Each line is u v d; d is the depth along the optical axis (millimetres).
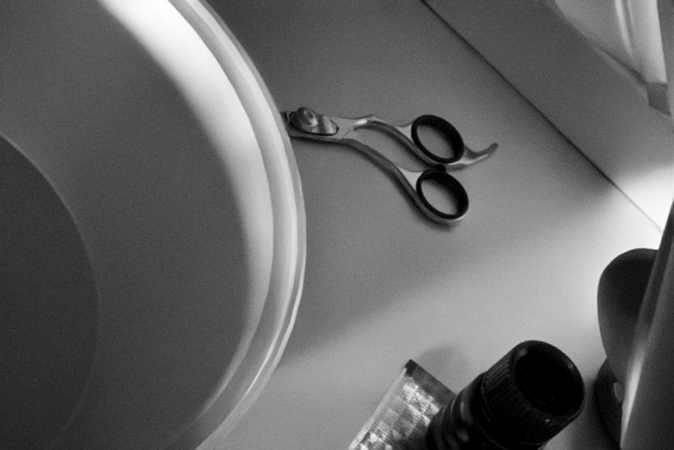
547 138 638
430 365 525
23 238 468
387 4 640
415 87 615
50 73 476
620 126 622
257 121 442
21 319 449
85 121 476
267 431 474
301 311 511
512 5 625
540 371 475
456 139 601
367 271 538
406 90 611
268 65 579
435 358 528
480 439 474
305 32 602
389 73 612
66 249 473
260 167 433
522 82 642
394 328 527
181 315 430
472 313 551
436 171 581
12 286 455
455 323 544
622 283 189
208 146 449
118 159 471
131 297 456
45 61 475
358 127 583
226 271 425
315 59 595
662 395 68
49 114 481
